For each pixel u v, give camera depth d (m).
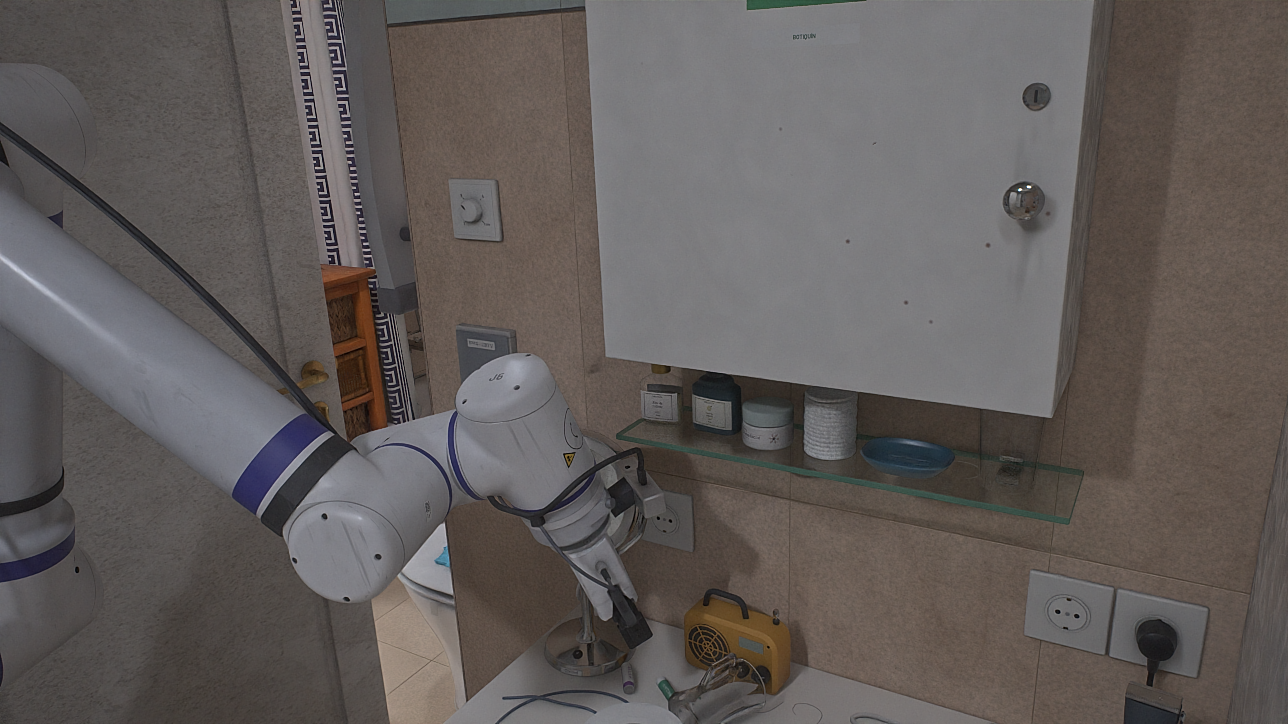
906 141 0.783
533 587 1.427
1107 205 0.870
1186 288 0.856
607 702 1.145
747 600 1.222
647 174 0.921
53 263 0.788
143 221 1.555
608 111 0.923
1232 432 0.871
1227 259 0.833
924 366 0.832
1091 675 1.010
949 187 0.776
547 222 1.211
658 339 0.971
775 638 1.124
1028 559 1.009
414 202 1.322
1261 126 0.792
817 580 1.157
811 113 0.818
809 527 1.140
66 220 1.465
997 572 1.031
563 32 1.117
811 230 0.849
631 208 0.942
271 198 1.722
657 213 0.928
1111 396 0.917
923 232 0.798
